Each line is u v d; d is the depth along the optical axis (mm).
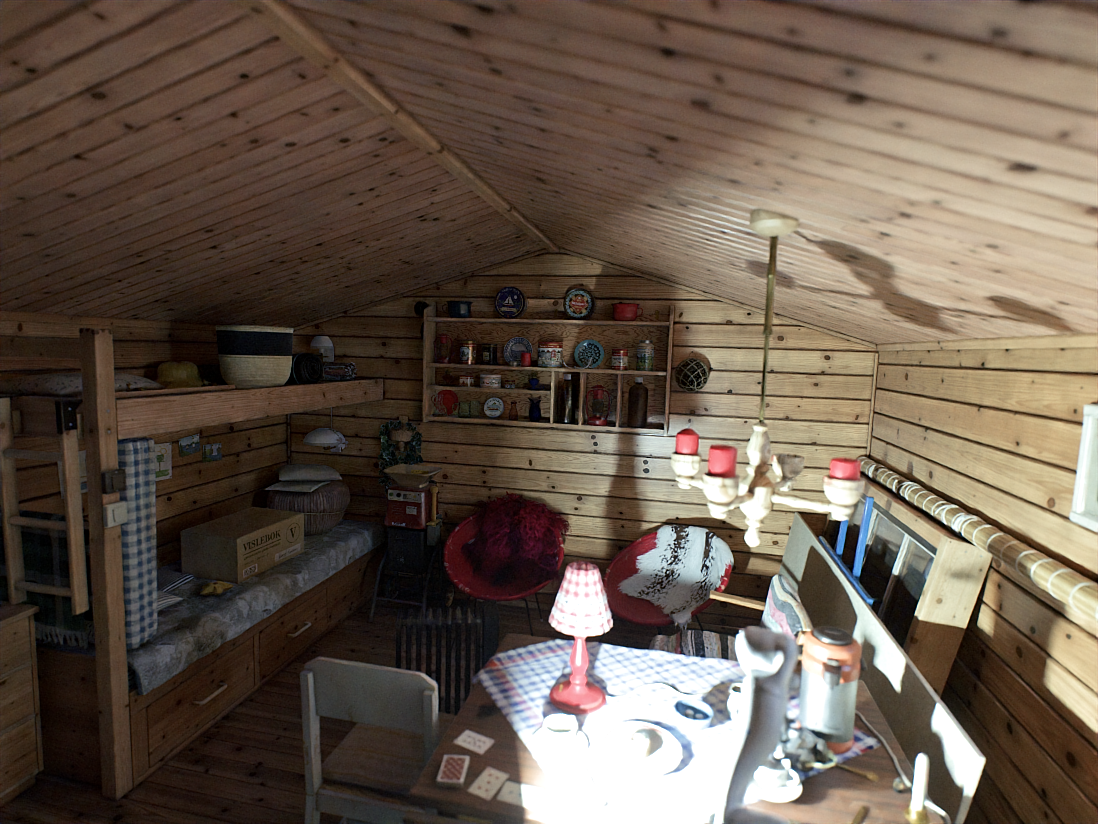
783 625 2230
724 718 1656
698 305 3627
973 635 2223
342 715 1748
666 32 809
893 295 1993
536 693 1748
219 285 2863
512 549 3726
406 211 2499
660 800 1345
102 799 2261
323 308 3889
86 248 2064
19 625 2208
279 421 4227
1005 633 2008
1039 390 1892
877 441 3371
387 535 4235
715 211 1661
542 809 1309
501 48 1037
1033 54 624
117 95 1319
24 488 2583
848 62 741
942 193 1041
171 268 2464
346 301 3872
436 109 1551
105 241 2047
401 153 1965
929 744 1614
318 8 1127
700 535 3403
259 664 3008
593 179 1756
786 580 2486
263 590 2999
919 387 2828
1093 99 659
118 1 1069
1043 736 1781
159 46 1204
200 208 1980
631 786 1385
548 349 3685
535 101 1255
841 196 1226
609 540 3891
